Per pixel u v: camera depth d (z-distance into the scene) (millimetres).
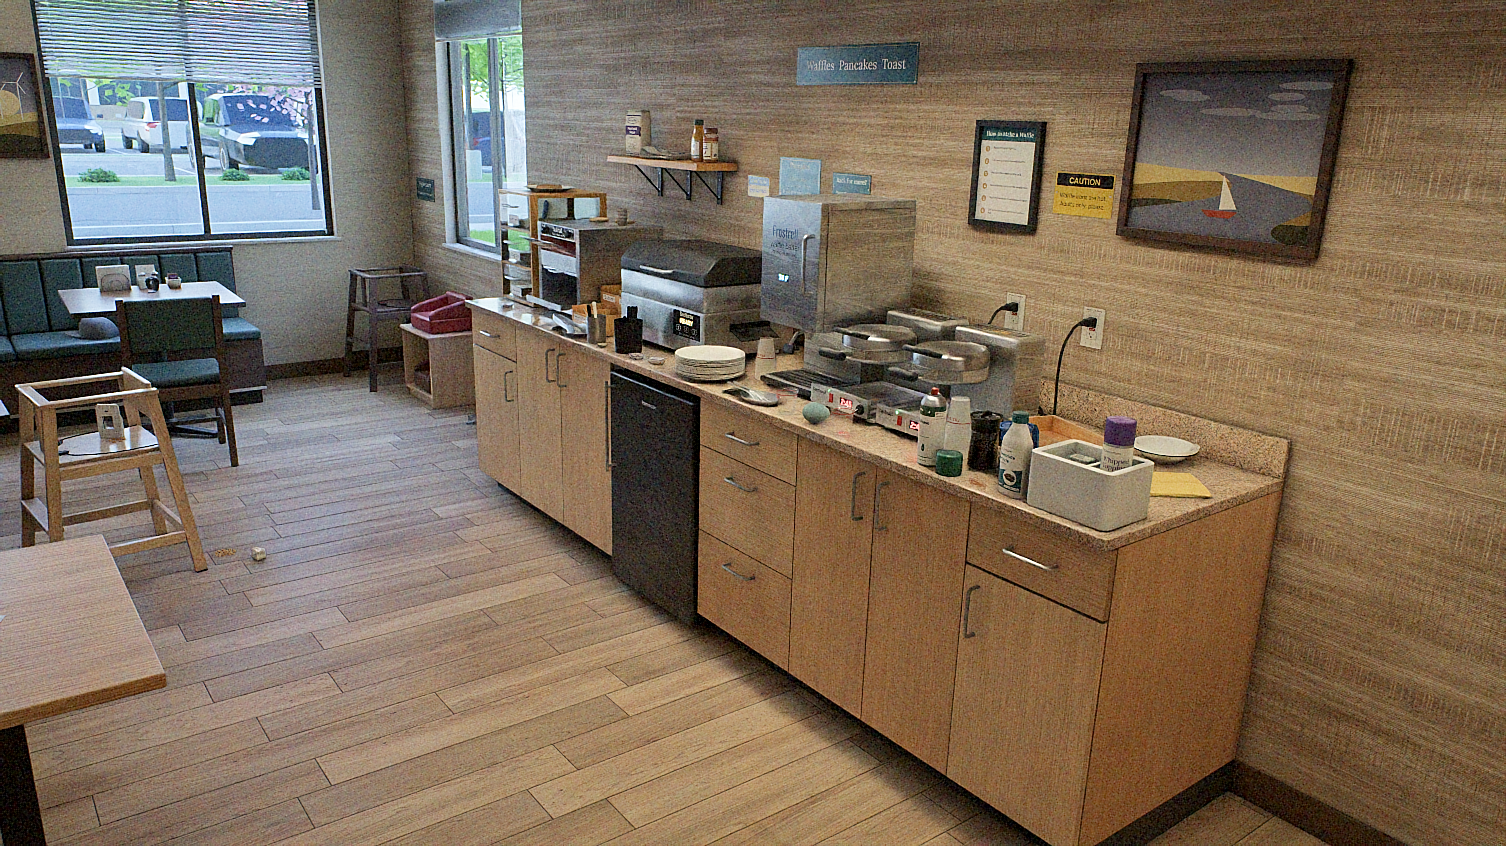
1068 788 2476
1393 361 2453
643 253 3951
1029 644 2505
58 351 5686
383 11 6842
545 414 4396
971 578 2621
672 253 3830
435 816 2737
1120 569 2317
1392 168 2394
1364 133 2430
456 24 6198
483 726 3142
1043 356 3005
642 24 4689
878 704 2977
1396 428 2470
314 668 3434
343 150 6899
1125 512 2319
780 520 3212
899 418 2921
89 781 2832
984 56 3244
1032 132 3137
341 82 6792
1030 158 3156
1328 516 2625
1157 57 2800
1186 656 2604
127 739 3022
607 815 2762
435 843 2637
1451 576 2424
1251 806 2885
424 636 3664
